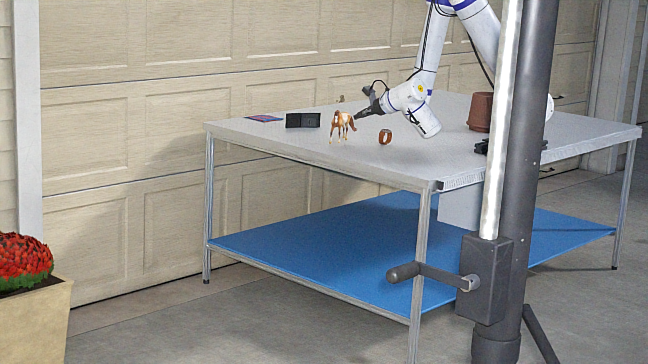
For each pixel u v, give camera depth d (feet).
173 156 14.630
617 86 23.598
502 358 5.996
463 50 19.665
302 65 16.262
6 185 11.790
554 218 17.337
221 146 15.311
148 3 13.676
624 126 16.310
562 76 22.938
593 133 15.528
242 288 15.114
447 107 17.130
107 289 14.236
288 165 16.537
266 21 15.426
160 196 14.609
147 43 13.819
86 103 13.282
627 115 24.314
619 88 23.570
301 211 17.060
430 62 13.110
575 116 16.993
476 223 16.216
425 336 13.706
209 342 13.084
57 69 12.827
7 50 11.394
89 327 13.334
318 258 14.460
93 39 13.120
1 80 11.423
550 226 16.827
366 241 15.398
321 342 13.297
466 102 17.781
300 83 16.348
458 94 18.651
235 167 15.615
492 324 5.795
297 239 15.292
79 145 13.325
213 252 15.705
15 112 11.613
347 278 13.694
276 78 15.872
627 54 23.395
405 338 13.596
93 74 13.240
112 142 13.724
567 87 23.233
